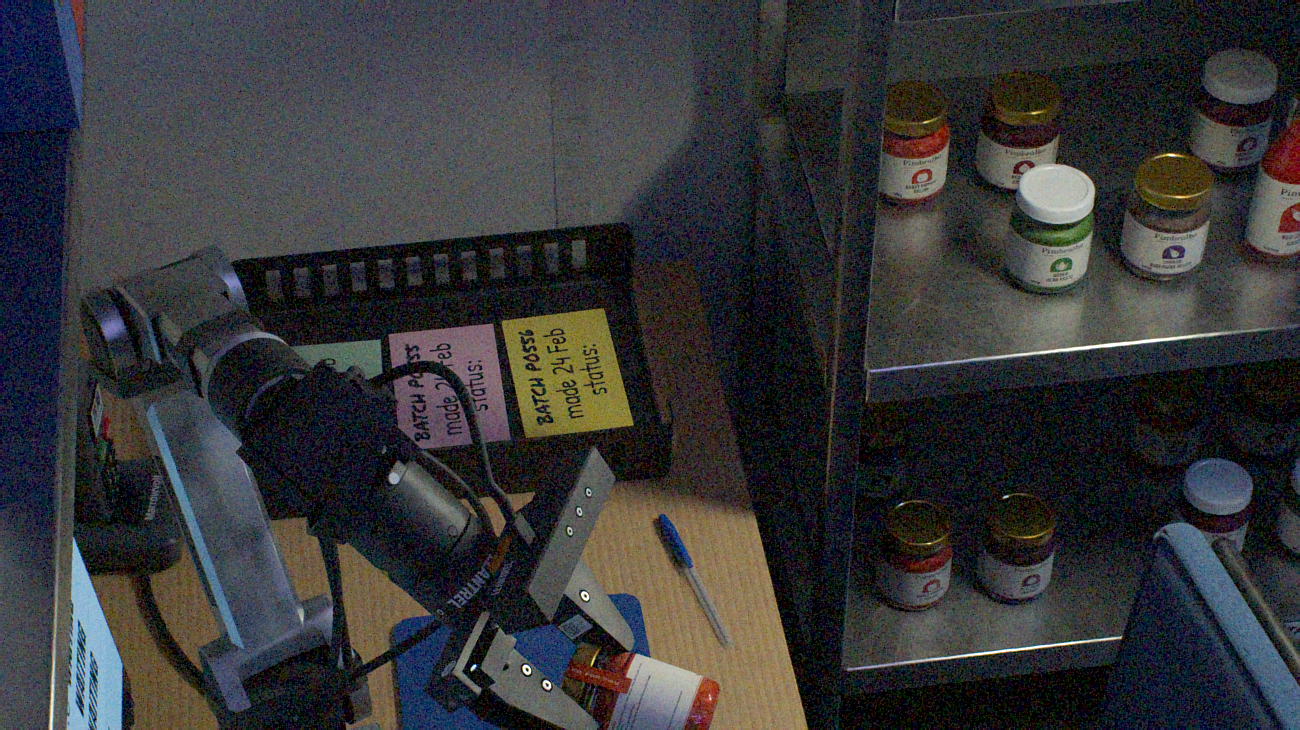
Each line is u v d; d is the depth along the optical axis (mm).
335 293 2129
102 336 1507
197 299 1474
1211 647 1670
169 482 1597
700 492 1979
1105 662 2121
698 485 1985
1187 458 2238
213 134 2069
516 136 2117
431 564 1336
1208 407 2306
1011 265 1894
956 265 1922
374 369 2078
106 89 2022
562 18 2038
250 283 2106
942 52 2124
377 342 2102
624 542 1940
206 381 1392
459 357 2089
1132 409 2234
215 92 2039
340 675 1617
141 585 1909
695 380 2074
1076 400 2314
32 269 1220
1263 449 2239
